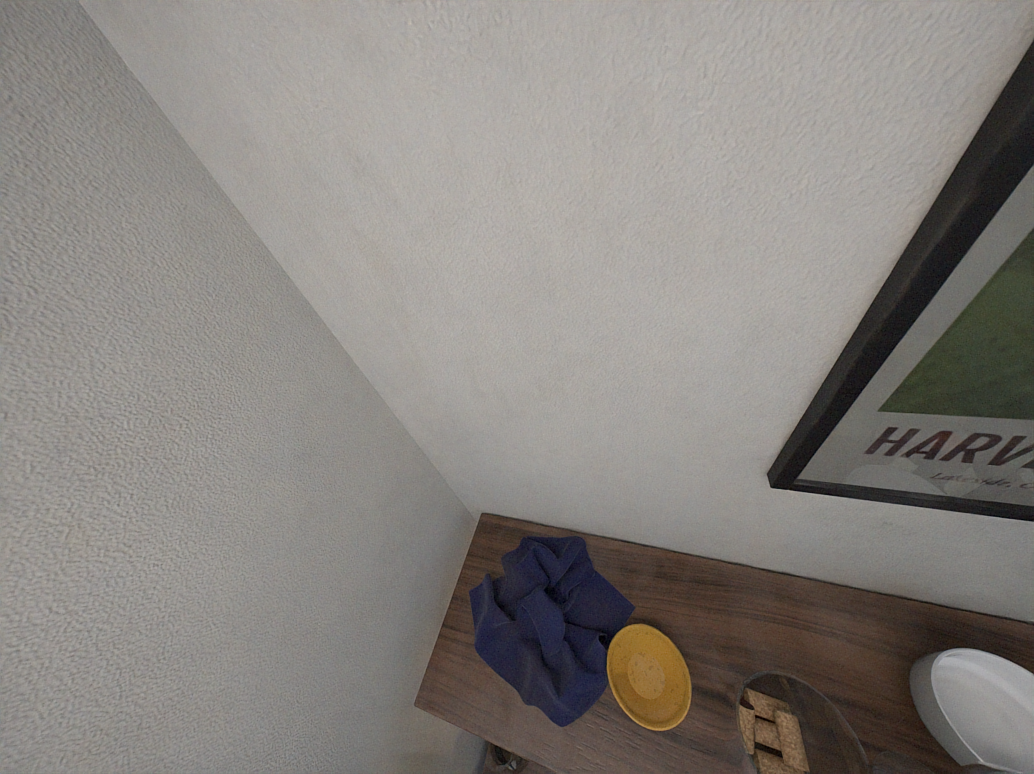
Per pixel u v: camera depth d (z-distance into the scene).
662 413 0.333
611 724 0.441
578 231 0.225
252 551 0.315
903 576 0.432
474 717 0.476
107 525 0.227
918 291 0.180
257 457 0.316
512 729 0.458
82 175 0.211
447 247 0.262
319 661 0.389
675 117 0.170
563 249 0.237
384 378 0.429
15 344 0.190
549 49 0.164
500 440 0.463
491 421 0.433
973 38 0.129
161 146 0.244
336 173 0.242
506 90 0.180
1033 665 0.398
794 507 0.387
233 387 0.295
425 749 0.609
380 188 0.241
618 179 0.196
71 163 0.206
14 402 0.191
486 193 0.223
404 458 0.519
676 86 0.161
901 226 0.176
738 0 0.138
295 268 0.326
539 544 0.595
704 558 0.552
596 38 0.157
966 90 0.139
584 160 0.194
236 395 0.297
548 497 0.560
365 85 0.197
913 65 0.138
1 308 0.186
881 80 0.143
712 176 0.183
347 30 0.180
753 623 0.481
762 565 0.524
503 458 0.501
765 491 0.380
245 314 0.301
